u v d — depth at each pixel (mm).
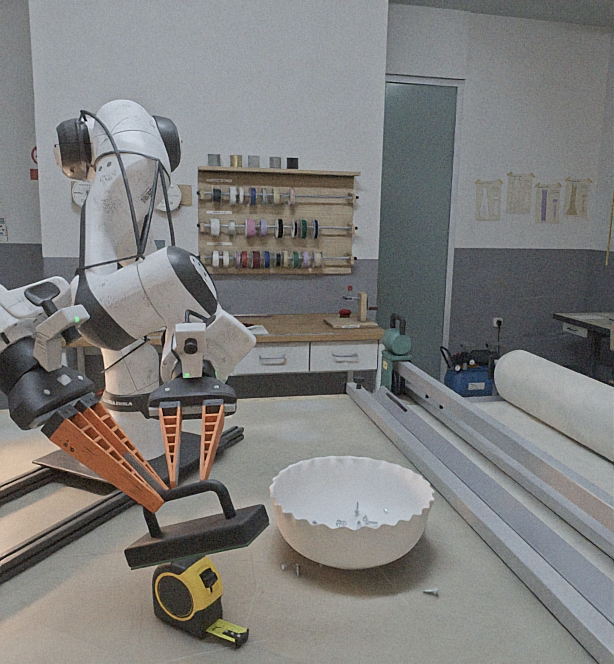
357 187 3397
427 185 4709
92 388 659
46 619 863
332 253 3412
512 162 4808
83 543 1059
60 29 2942
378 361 2989
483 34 4580
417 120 4604
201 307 845
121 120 961
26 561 980
